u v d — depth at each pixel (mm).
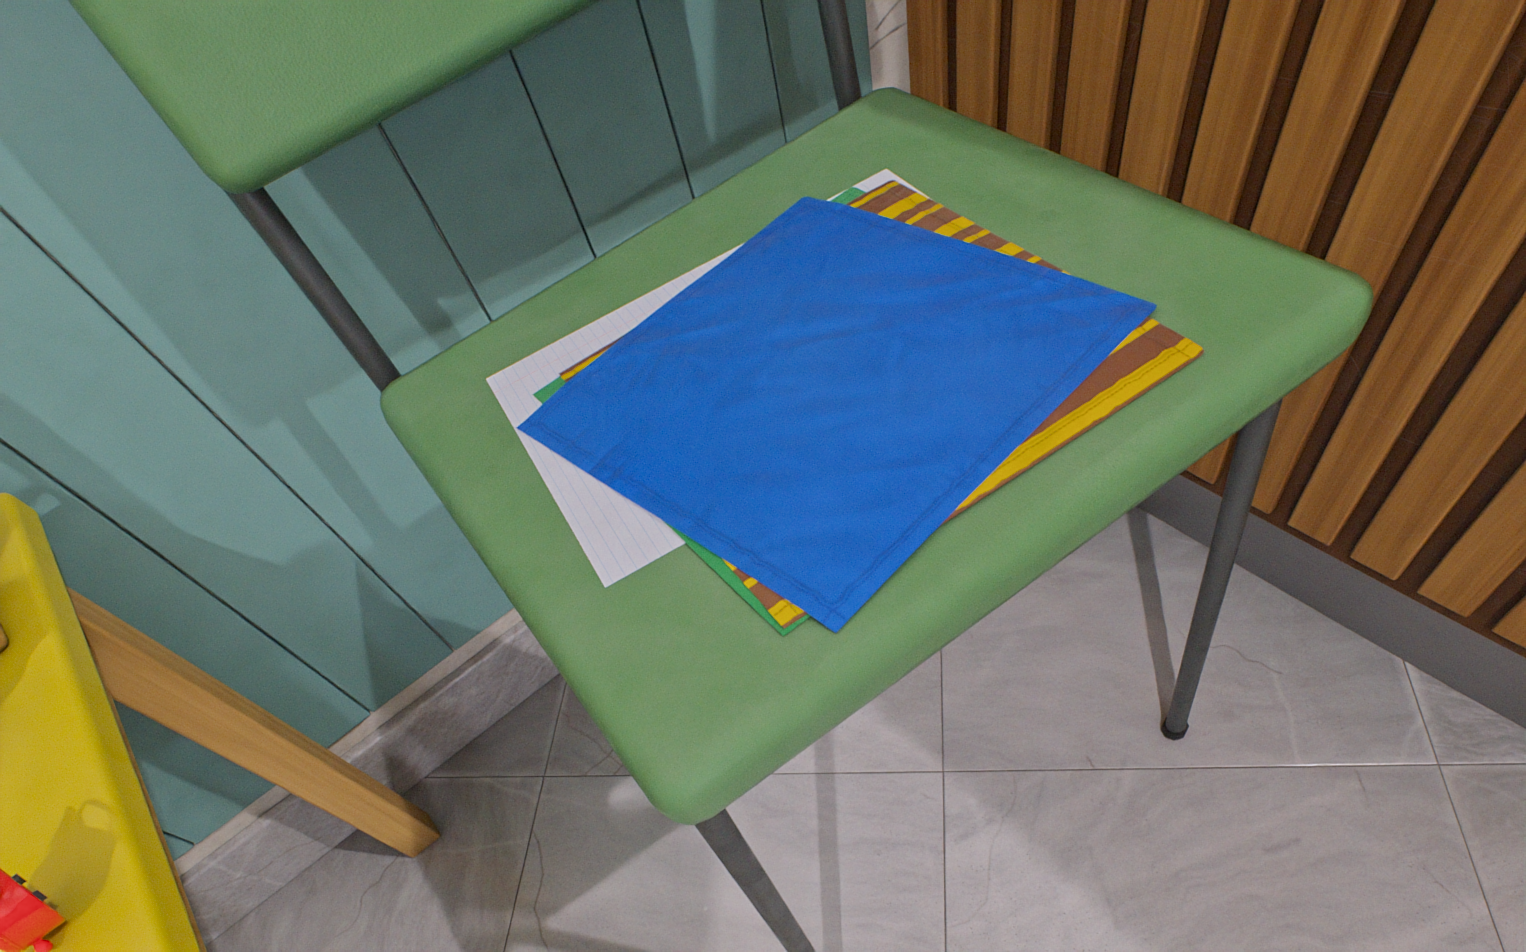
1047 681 861
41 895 331
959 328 430
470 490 453
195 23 384
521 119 601
